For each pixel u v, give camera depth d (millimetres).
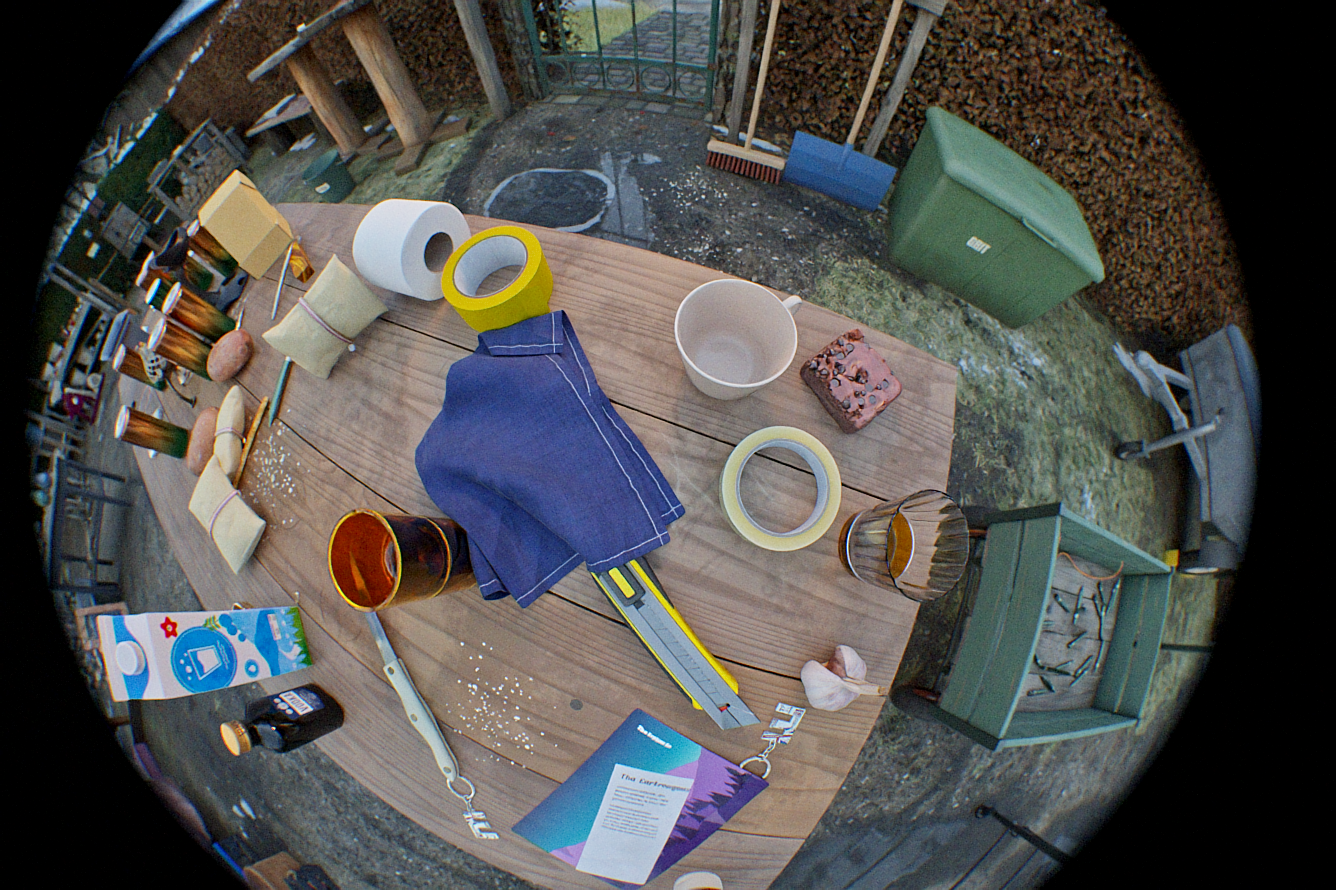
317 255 437
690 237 1330
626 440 323
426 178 1573
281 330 279
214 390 380
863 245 1305
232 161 1834
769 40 883
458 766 235
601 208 1398
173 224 1762
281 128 1882
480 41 1198
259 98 1745
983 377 1114
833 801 715
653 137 1548
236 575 292
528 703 260
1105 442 980
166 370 331
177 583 952
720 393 291
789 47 1226
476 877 624
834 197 1384
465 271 355
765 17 1040
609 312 366
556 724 254
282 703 192
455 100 1869
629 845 208
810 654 264
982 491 991
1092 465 959
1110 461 947
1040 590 441
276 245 434
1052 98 642
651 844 207
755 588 285
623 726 252
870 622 267
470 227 418
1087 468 959
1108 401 1038
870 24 824
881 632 263
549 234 404
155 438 279
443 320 376
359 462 331
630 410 335
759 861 192
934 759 712
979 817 528
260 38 1021
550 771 238
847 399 301
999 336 1165
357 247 307
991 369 1122
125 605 828
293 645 249
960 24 591
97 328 1699
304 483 327
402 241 292
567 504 284
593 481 308
